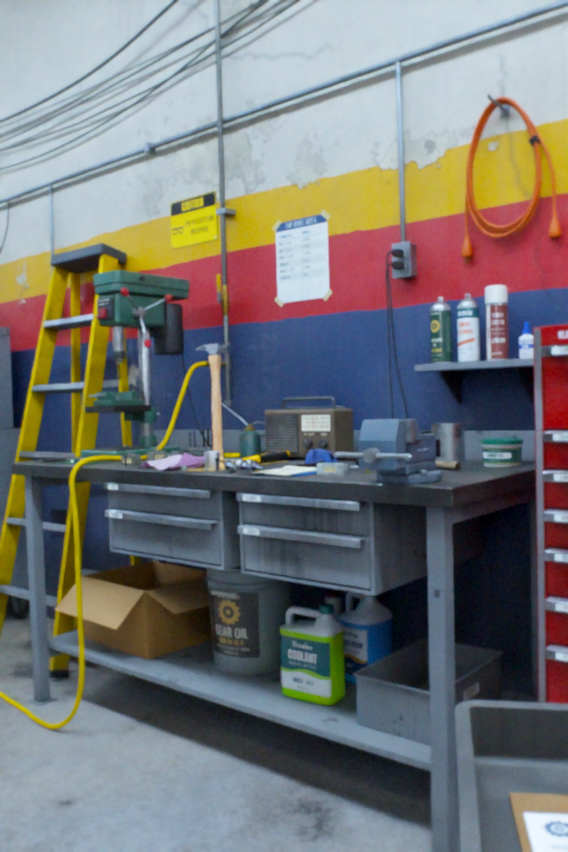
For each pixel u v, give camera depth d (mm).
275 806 2080
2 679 3116
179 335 3069
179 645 2758
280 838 1924
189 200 3214
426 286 2519
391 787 2165
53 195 3846
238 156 3030
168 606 2586
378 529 1883
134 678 3098
